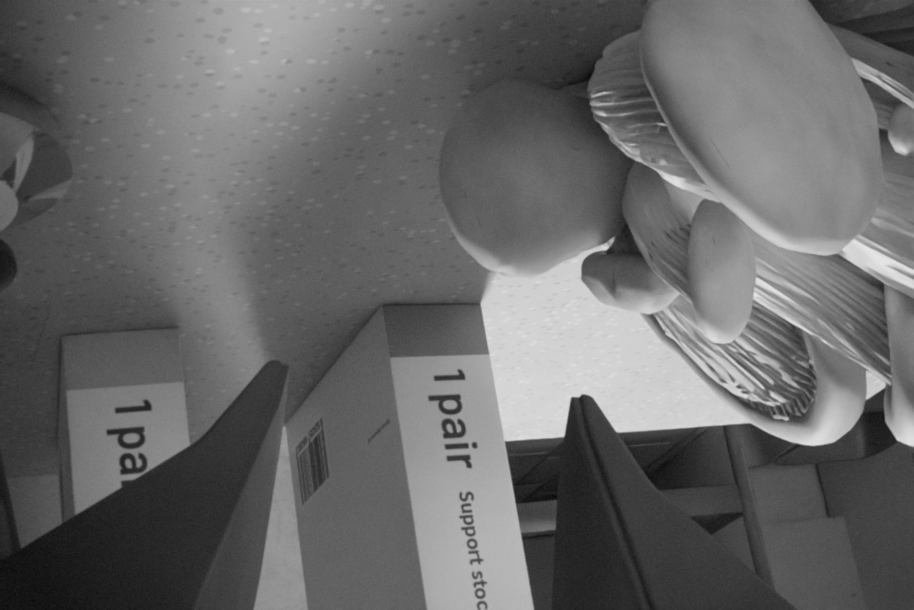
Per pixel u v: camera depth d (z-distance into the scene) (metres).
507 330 0.455
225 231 0.360
